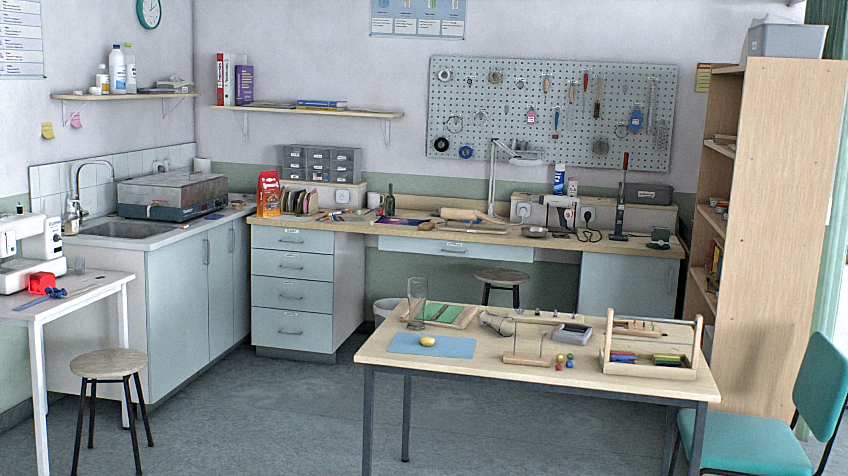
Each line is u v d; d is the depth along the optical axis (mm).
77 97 3709
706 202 3893
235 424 3780
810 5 3673
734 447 2729
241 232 4592
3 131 3453
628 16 4496
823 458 2606
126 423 3664
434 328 2999
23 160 3594
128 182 4100
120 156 4335
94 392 3395
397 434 3749
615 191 4698
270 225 4454
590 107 4614
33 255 3388
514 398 4234
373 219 4550
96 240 3624
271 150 5085
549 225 4597
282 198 4620
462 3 4667
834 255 3292
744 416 3006
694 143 4556
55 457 3383
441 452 3586
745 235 3045
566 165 4705
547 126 4684
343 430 3766
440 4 4693
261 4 4914
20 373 3687
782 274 3045
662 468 3249
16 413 3664
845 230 3318
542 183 4776
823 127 2915
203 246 4134
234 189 5189
